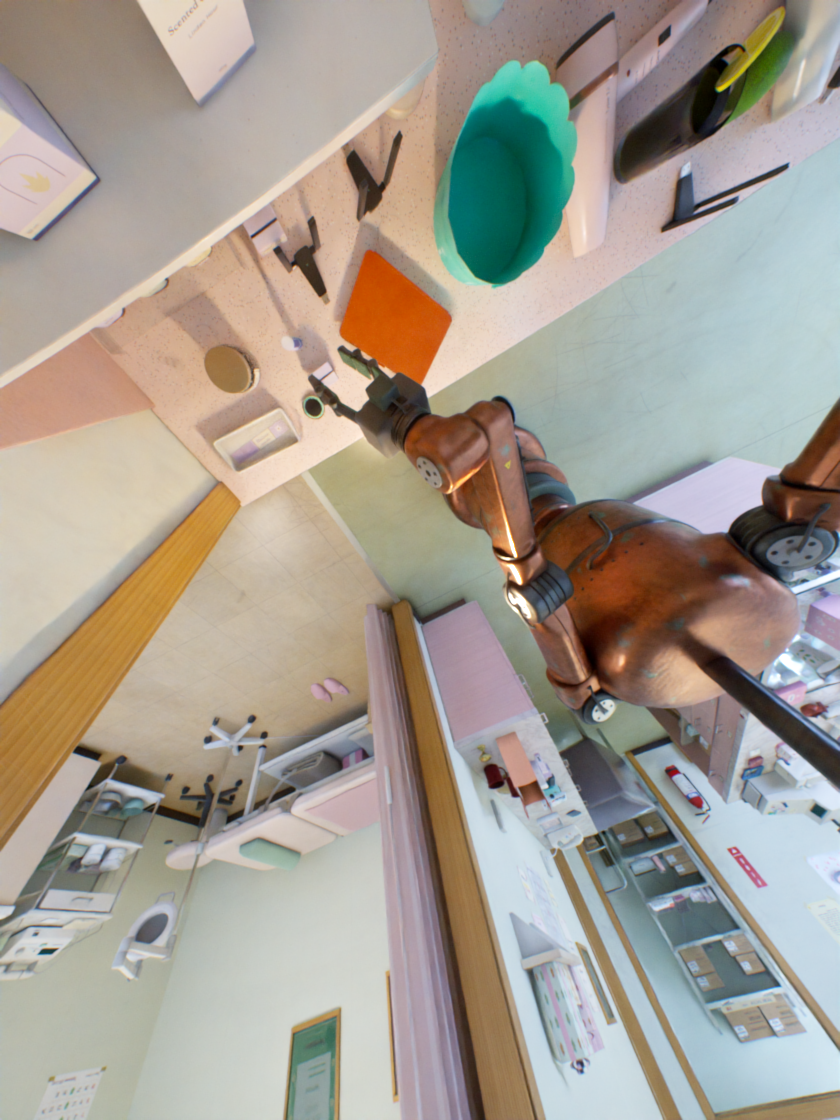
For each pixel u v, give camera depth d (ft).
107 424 1.757
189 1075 7.116
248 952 8.027
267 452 2.354
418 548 6.342
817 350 5.549
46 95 0.699
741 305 4.975
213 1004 7.690
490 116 1.625
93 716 1.097
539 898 5.477
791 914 9.632
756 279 4.830
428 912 3.249
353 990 6.770
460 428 1.297
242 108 0.736
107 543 1.427
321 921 7.757
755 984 14.054
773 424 6.159
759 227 4.513
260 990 7.455
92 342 1.882
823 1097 8.081
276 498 5.338
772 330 5.248
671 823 16.724
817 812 7.246
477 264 1.992
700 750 9.319
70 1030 6.947
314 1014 6.811
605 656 2.290
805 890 9.793
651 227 2.062
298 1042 6.652
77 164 0.697
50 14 0.659
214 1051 7.168
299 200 1.750
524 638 8.436
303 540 5.834
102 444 1.663
